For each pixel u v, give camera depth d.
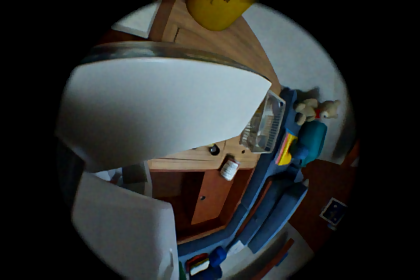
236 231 0.790
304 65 0.369
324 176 0.957
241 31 0.315
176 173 1.041
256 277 0.686
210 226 0.849
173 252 0.062
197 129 0.056
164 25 0.199
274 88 0.520
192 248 0.621
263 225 0.611
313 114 0.467
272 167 0.623
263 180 0.629
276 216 0.541
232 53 0.339
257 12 0.256
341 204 0.717
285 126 0.533
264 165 0.628
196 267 0.555
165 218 0.066
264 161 0.631
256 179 0.669
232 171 0.472
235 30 0.304
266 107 0.423
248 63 0.387
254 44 0.363
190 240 0.679
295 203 0.455
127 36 0.120
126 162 0.050
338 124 0.513
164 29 0.218
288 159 0.637
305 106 0.477
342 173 0.775
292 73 0.441
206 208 0.828
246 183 0.725
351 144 0.527
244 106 0.058
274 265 0.745
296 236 1.039
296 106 0.479
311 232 0.928
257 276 0.693
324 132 0.518
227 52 0.330
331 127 0.579
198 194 0.730
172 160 0.387
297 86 0.494
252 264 0.884
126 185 0.057
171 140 0.054
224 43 0.311
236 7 0.169
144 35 0.111
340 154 0.706
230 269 0.868
